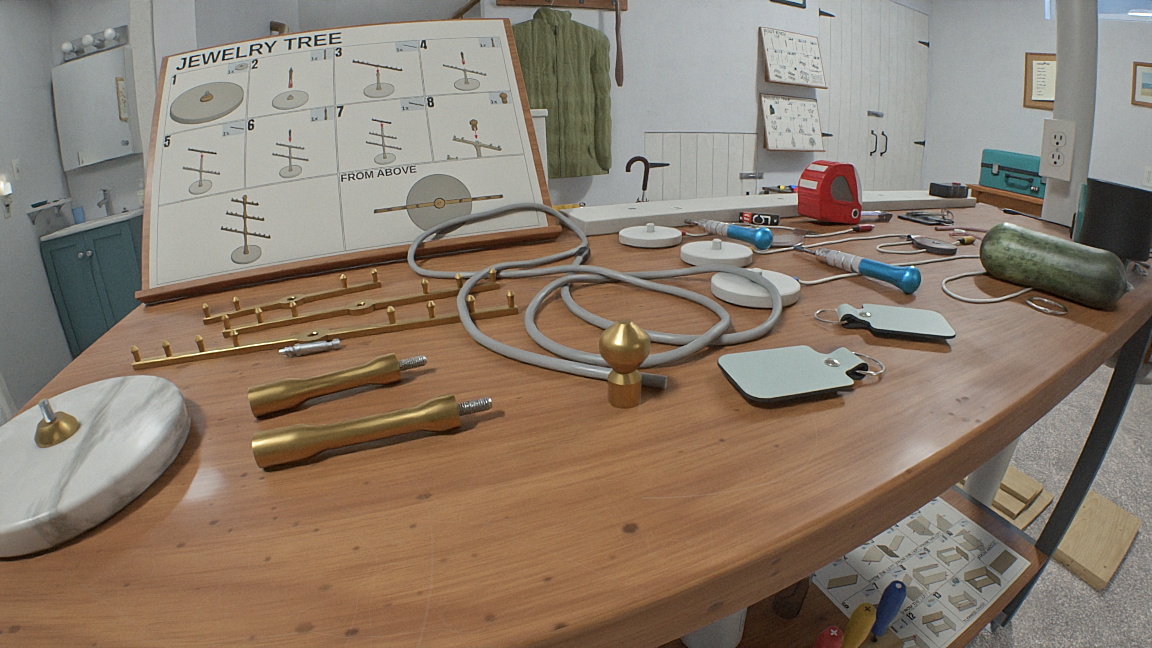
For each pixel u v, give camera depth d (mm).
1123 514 928
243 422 209
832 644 487
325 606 120
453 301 359
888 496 159
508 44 566
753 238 457
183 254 411
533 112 1576
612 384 216
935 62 2788
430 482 174
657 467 179
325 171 471
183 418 191
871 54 2604
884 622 553
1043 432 1415
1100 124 1836
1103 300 287
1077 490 653
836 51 2507
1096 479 1129
